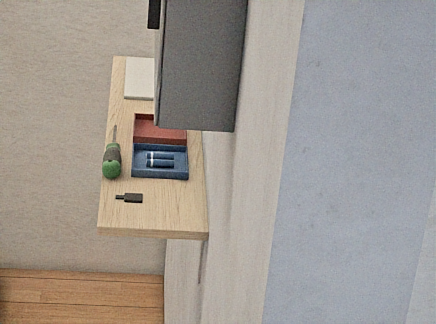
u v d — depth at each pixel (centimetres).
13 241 330.8
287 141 94.2
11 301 320.4
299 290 101.9
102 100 309.2
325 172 95.8
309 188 96.6
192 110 138.9
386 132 94.2
